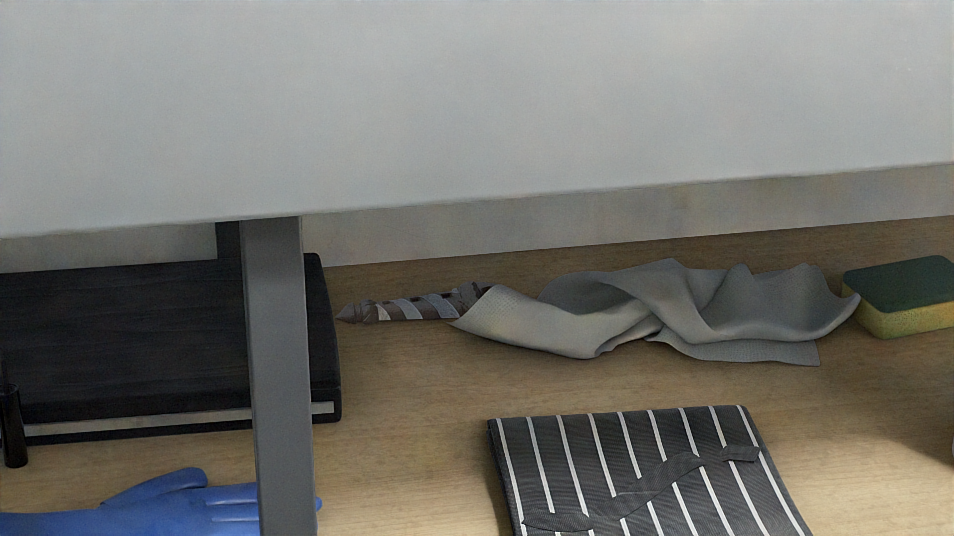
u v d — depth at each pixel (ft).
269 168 2.727
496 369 4.467
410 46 2.683
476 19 2.683
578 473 3.978
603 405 4.308
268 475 3.101
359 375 4.442
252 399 3.042
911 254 5.050
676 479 3.959
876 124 2.886
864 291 4.620
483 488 3.986
